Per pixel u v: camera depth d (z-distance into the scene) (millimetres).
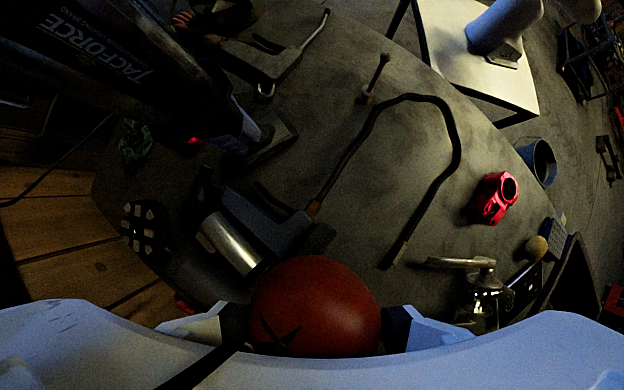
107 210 304
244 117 172
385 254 291
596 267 1093
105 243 292
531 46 1029
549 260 280
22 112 117
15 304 72
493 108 1099
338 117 284
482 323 292
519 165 275
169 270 239
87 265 222
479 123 276
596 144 1016
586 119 1022
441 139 280
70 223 242
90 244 258
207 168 265
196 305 305
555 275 292
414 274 291
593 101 988
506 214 281
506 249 284
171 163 295
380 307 295
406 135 282
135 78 61
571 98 1027
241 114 157
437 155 282
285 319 69
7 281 74
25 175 185
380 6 1089
